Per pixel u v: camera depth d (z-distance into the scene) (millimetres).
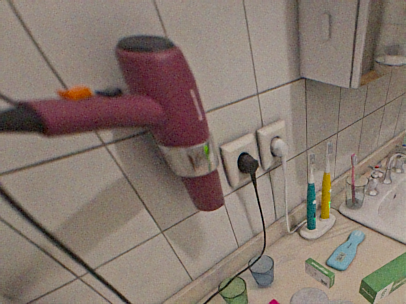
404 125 1116
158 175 425
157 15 337
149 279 509
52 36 284
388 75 820
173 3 344
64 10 282
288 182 696
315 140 695
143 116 290
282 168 649
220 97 442
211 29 388
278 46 481
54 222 355
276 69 499
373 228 796
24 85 285
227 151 485
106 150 359
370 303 635
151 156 403
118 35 319
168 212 470
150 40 295
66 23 287
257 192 571
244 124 502
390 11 461
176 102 309
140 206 427
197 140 350
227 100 453
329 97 654
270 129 540
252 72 465
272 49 474
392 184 937
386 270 627
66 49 295
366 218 814
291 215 760
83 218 376
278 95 531
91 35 304
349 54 469
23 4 260
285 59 504
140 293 509
